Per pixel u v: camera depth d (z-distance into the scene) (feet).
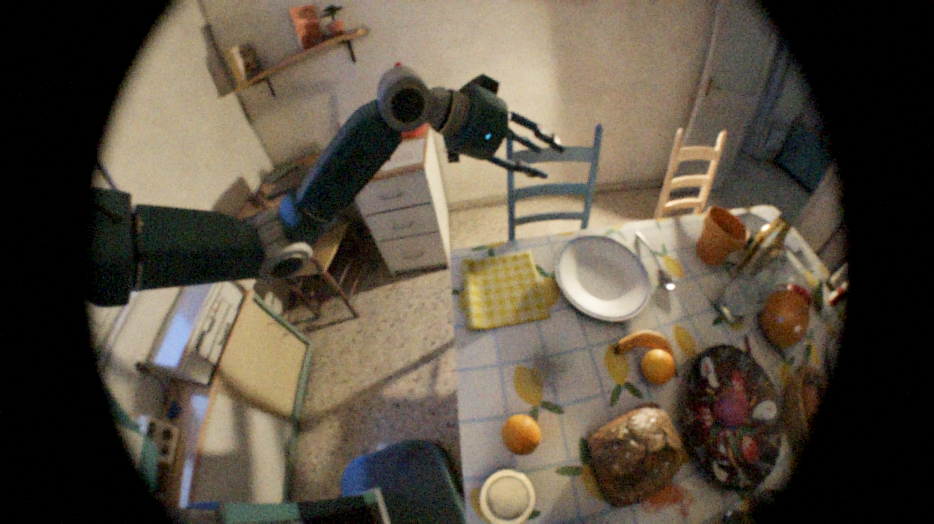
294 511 1.073
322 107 4.345
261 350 3.076
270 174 4.928
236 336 2.581
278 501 2.335
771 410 0.825
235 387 2.412
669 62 3.846
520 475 0.819
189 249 0.588
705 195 2.895
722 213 1.660
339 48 3.574
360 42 3.577
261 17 2.708
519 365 1.549
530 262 2.067
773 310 1.103
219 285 2.466
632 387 1.311
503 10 3.412
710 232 1.591
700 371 1.183
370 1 3.066
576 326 1.659
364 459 2.486
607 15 3.340
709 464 0.820
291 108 4.193
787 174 6.550
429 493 2.207
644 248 2.008
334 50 3.579
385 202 4.050
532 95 4.661
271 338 3.351
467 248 2.292
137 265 0.404
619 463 0.900
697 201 2.995
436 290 5.112
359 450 3.228
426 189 3.957
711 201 5.813
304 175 4.073
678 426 1.076
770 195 5.684
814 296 1.183
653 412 1.026
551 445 1.202
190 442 1.515
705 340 1.362
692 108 4.588
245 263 0.891
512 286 1.943
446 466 2.492
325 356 4.377
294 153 4.951
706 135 4.749
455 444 3.223
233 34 2.715
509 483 0.810
